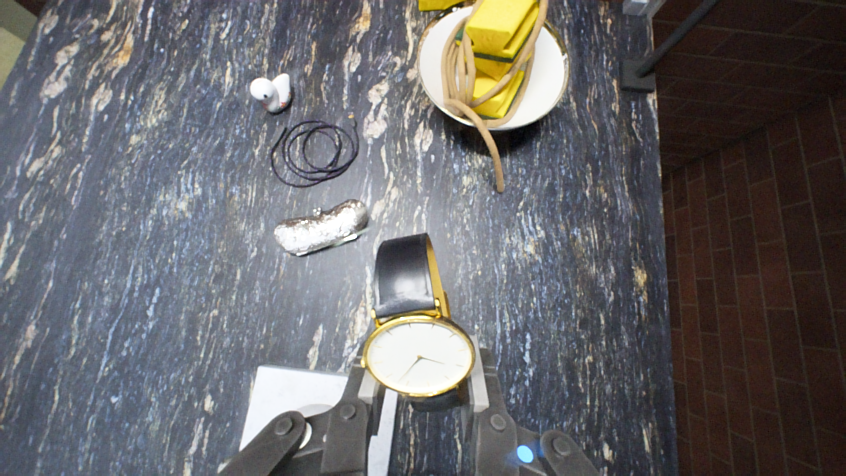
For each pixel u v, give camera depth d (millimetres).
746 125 967
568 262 449
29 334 406
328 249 443
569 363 417
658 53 465
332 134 485
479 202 466
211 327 415
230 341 411
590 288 442
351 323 421
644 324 432
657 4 531
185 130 479
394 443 389
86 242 435
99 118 480
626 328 430
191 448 382
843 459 708
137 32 518
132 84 495
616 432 400
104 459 376
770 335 883
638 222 467
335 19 536
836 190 777
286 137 478
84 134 473
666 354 424
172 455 379
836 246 764
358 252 444
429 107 501
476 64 451
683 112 943
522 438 91
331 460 77
